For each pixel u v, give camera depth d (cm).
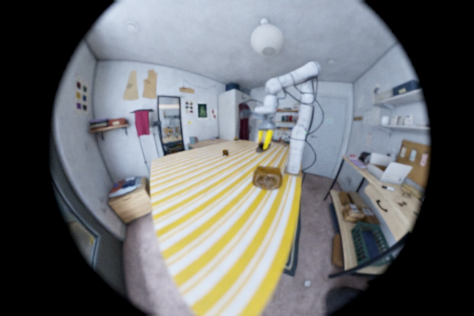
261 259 12.2
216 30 48.9
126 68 41.1
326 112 135.3
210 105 184.8
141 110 75.8
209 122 192.8
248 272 9.2
